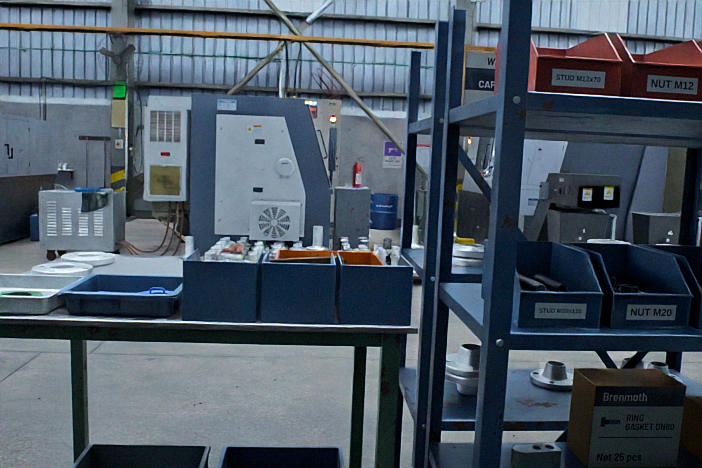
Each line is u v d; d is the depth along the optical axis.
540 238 7.085
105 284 1.443
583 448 1.414
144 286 1.450
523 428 1.655
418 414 1.625
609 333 1.054
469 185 9.428
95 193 6.496
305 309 1.267
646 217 6.599
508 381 1.956
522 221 7.420
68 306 1.252
